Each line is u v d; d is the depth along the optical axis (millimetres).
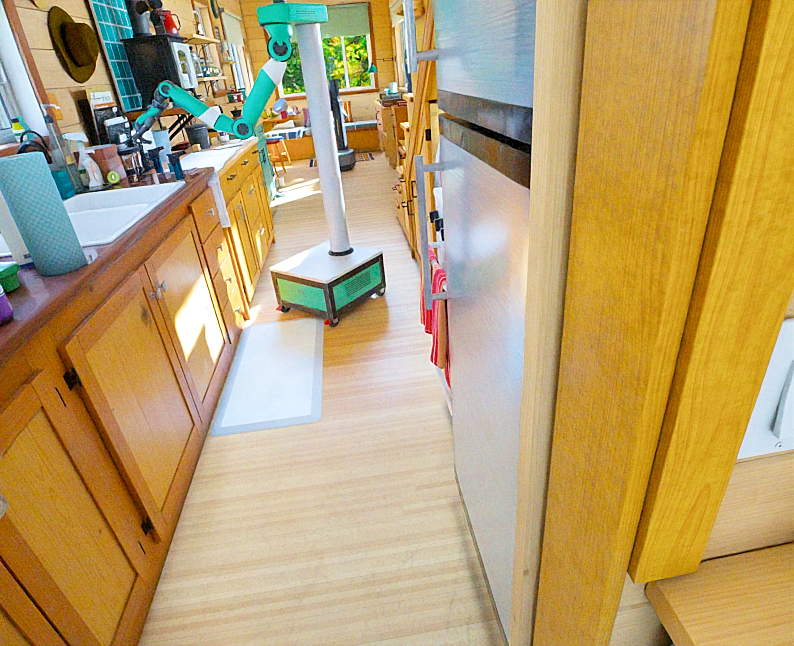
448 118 934
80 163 2180
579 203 363
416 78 2461
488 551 1115
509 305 697
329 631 1262
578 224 370
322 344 2589
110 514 1191
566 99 353
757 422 331
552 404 491
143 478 1382
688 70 230
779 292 271
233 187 2940
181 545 1535
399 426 1964
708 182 244
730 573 400
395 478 1719
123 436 1306
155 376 1569
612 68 294
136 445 1383
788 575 393
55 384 1082
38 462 974
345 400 2145
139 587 1273
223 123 2332
